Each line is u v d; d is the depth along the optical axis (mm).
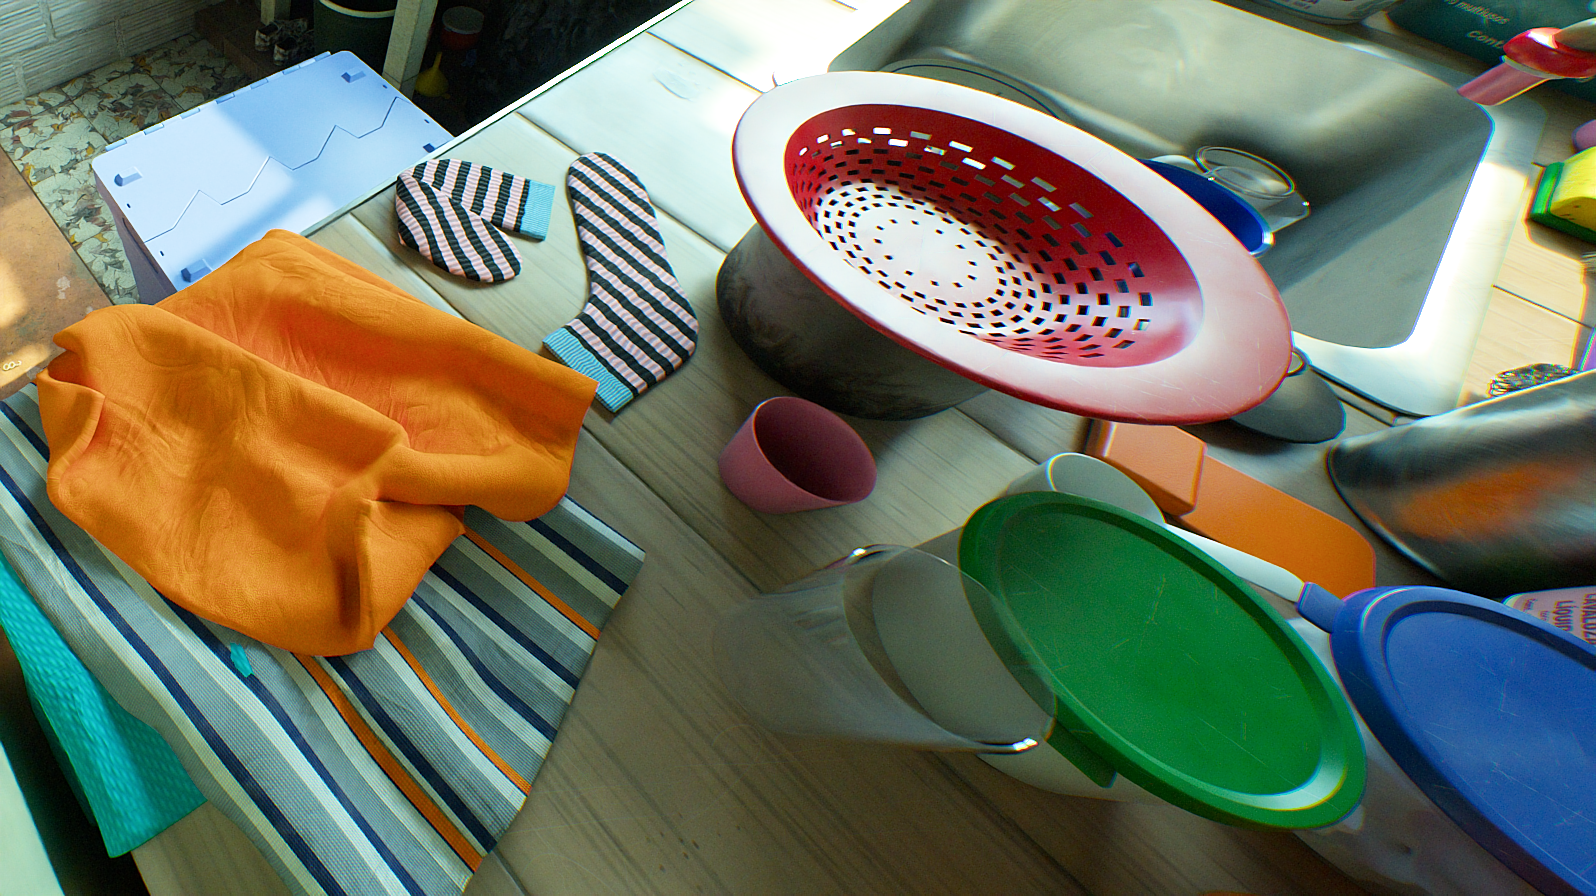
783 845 310
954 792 320
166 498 400
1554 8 590
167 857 312
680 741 334
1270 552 376
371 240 532
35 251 1662
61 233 1695
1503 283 483
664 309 481
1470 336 455
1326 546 377
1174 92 740
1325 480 403
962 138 420
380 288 481
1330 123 669
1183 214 365
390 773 328
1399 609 293
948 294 380
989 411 434
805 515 398
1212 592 301
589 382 426
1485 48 625
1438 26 642
